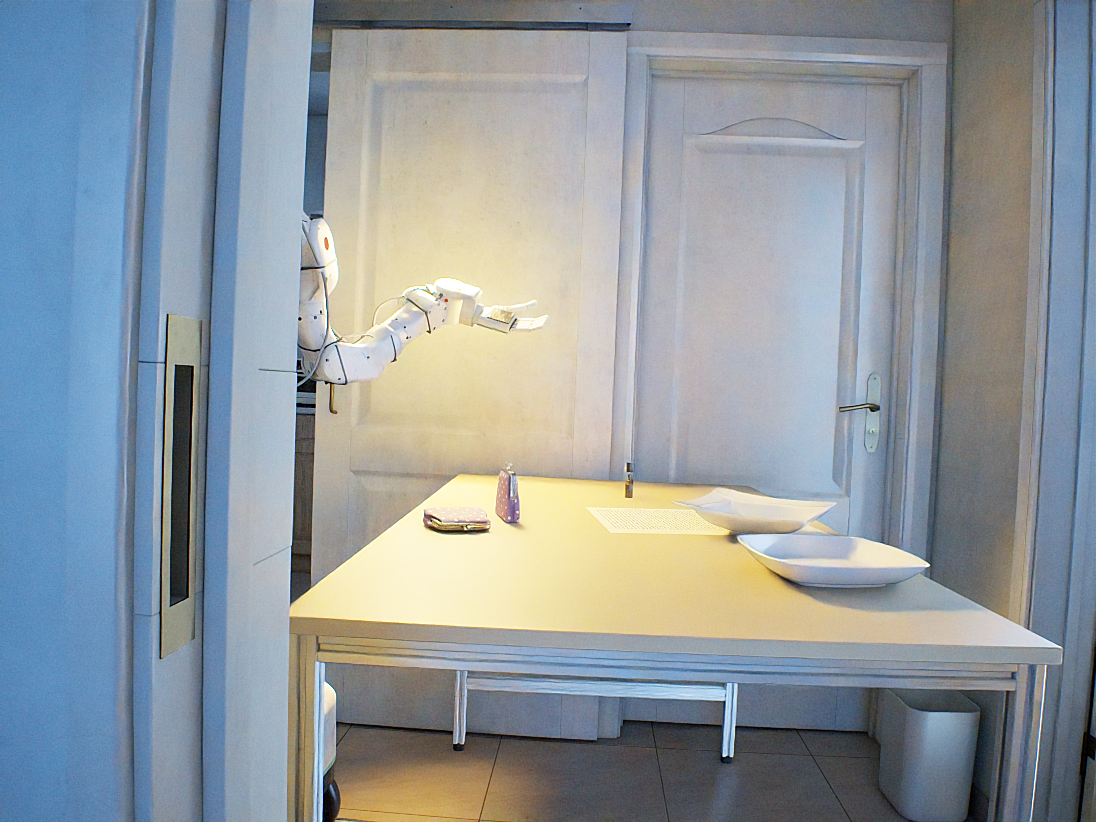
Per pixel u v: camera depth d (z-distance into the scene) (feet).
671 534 4.561
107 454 0.975
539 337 7.525
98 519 0.975
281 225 1.385
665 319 7.988
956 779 6.198
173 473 1.100
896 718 6.491
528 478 7.177
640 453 8.033
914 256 7.482
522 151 7.494
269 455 1.380
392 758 7.075
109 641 0.982
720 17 7.533
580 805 6.394
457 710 7.281
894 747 6.502
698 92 7.917
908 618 2.919
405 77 7.558
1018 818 2.653
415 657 2.674
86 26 0.952
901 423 7.631
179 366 1.096
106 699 0.983
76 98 0.955
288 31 1.363
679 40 7.516
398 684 7.674
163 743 1.046
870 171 7.838
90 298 0.965
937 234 7.420
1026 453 5.839
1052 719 5.729
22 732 0.978
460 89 7.521
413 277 7.580
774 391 7.949
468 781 6.720
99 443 0.973
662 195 7.961
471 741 7.509
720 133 7.943
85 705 0.978
